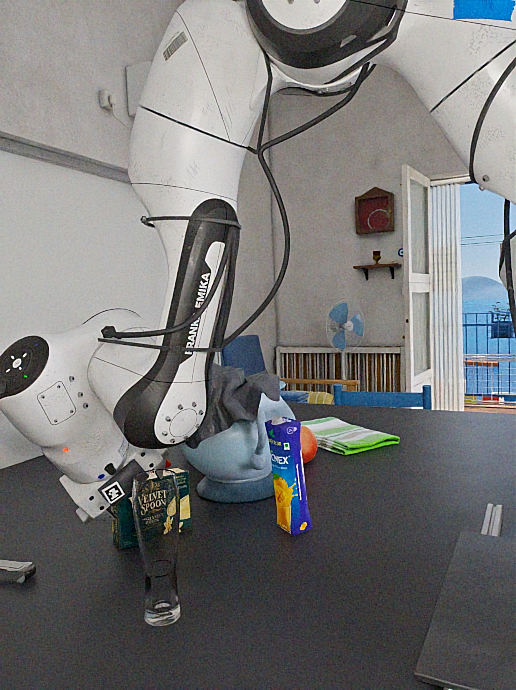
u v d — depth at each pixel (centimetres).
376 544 72.5
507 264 52.5
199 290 49.6
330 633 53.5
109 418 61.4
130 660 50.7
